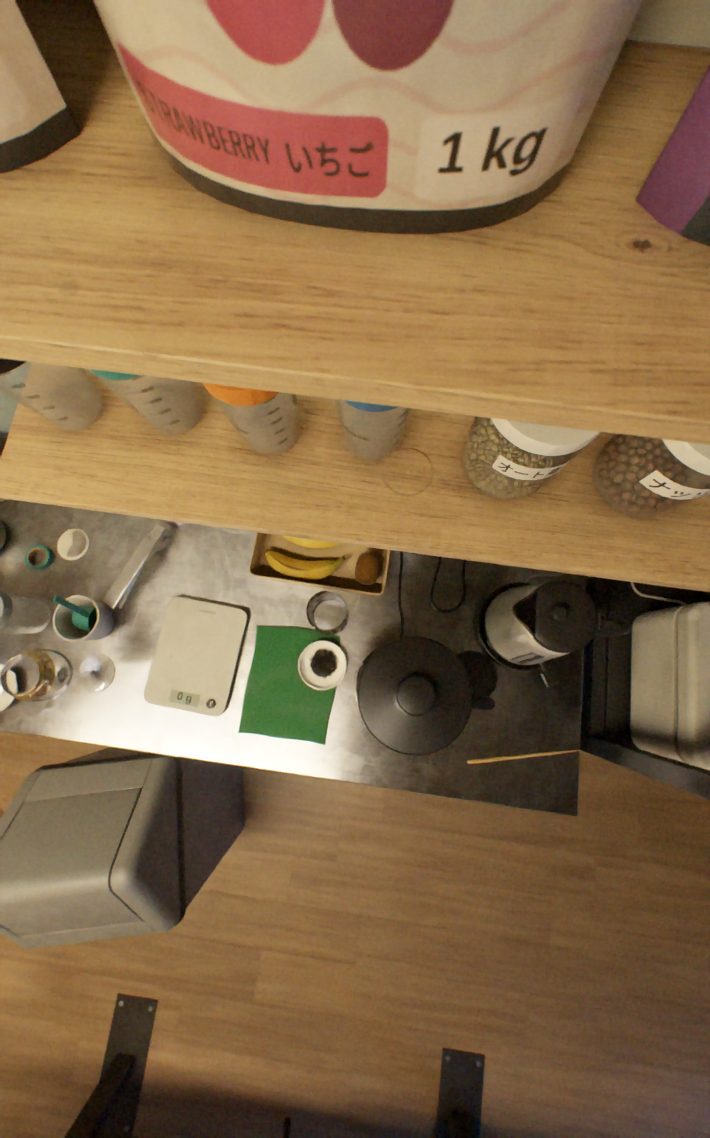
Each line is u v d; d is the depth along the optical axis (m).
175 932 1.607
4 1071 1.527
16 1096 1.513
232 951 1.595
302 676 0.935
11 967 1.588
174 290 0.234
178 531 1.020
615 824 1.671
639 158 0.250
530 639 0.772
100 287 0.235
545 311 0.231
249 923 1.612
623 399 0.220
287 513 0.524
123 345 0.228
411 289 0.234
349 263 0.237
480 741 0.927
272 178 0.218
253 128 0.196
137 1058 1.528
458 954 1.589
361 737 0.930
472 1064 1.520
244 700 0.943
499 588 0.968
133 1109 1.499
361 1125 1.493
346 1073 1.521
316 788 1.700
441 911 1.616
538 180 0.225
